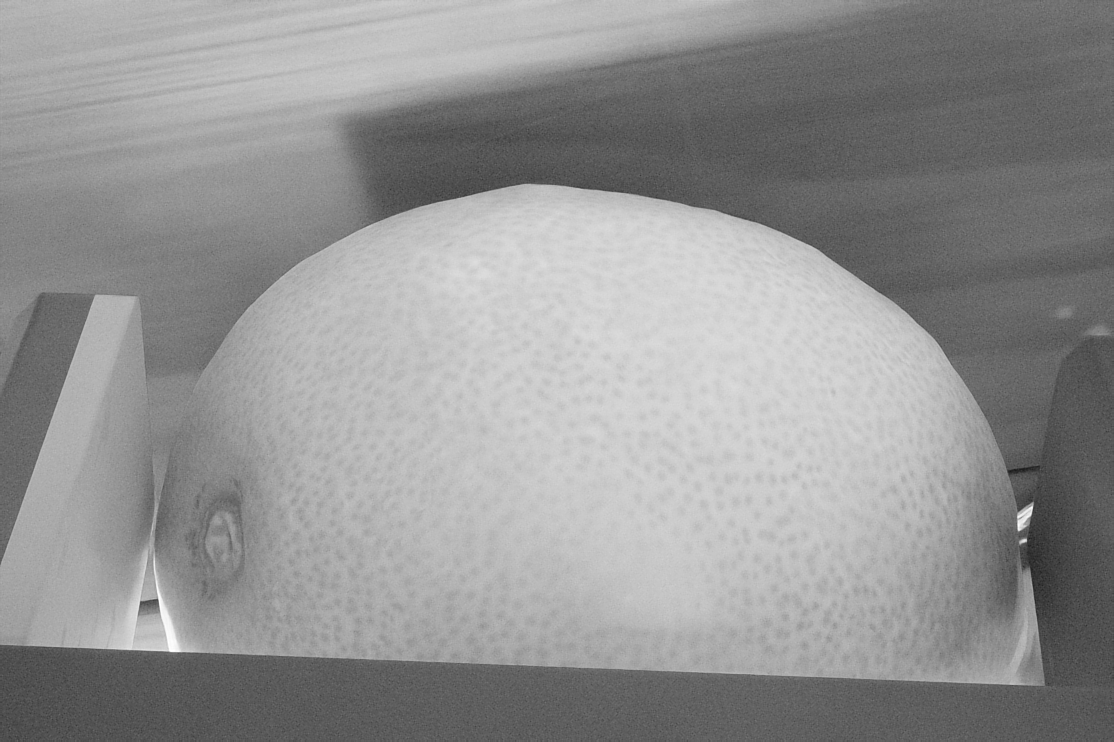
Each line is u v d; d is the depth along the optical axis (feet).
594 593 0.608
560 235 0.639
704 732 0.460
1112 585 0.590
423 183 0.725
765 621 0.618
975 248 0.769
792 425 0.627
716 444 0.617
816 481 0.627
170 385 0.783
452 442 0.613
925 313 0.791
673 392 0.617
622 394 0.614
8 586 0.548
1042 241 0.770
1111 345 0.654
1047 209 0.759
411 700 0.464
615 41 0.690
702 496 0.614
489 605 0.610
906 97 0.717
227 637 0.647
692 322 0.628
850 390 0.642
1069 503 0.642
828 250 0.764
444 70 0.692
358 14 0.674
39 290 0.745
